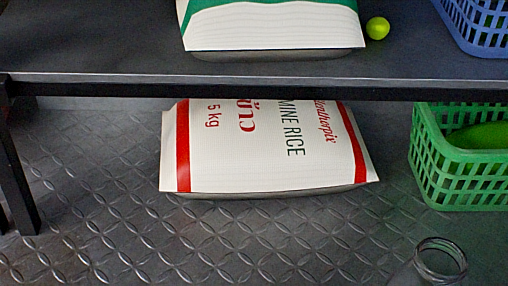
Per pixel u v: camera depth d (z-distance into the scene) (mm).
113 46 634
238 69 607
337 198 826
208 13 568
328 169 789
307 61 625
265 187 785
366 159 837
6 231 753
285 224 782
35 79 592
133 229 765
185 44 578
